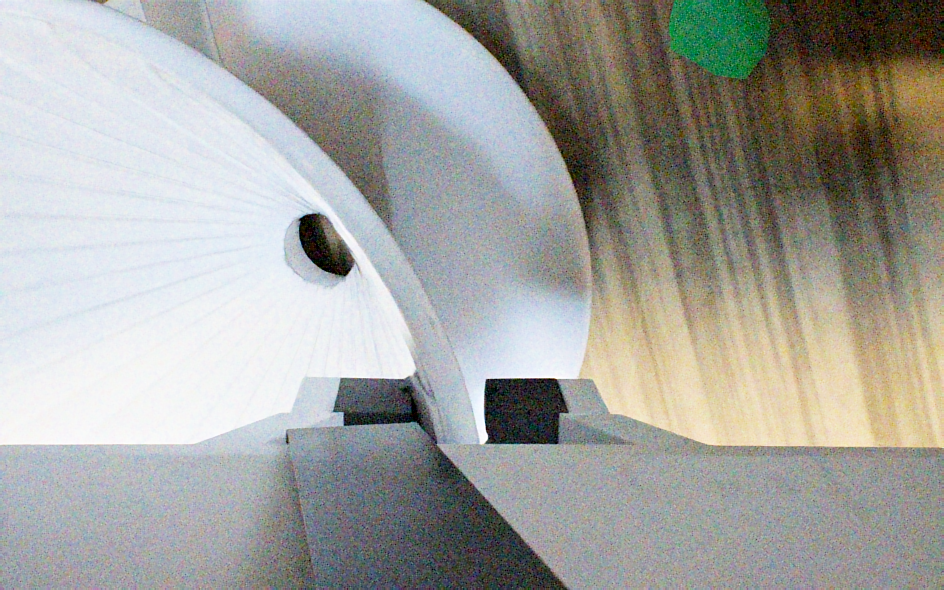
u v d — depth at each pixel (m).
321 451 0.091
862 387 0.219
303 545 0.079
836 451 0.100
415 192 0.187
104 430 0.192
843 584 0.076
